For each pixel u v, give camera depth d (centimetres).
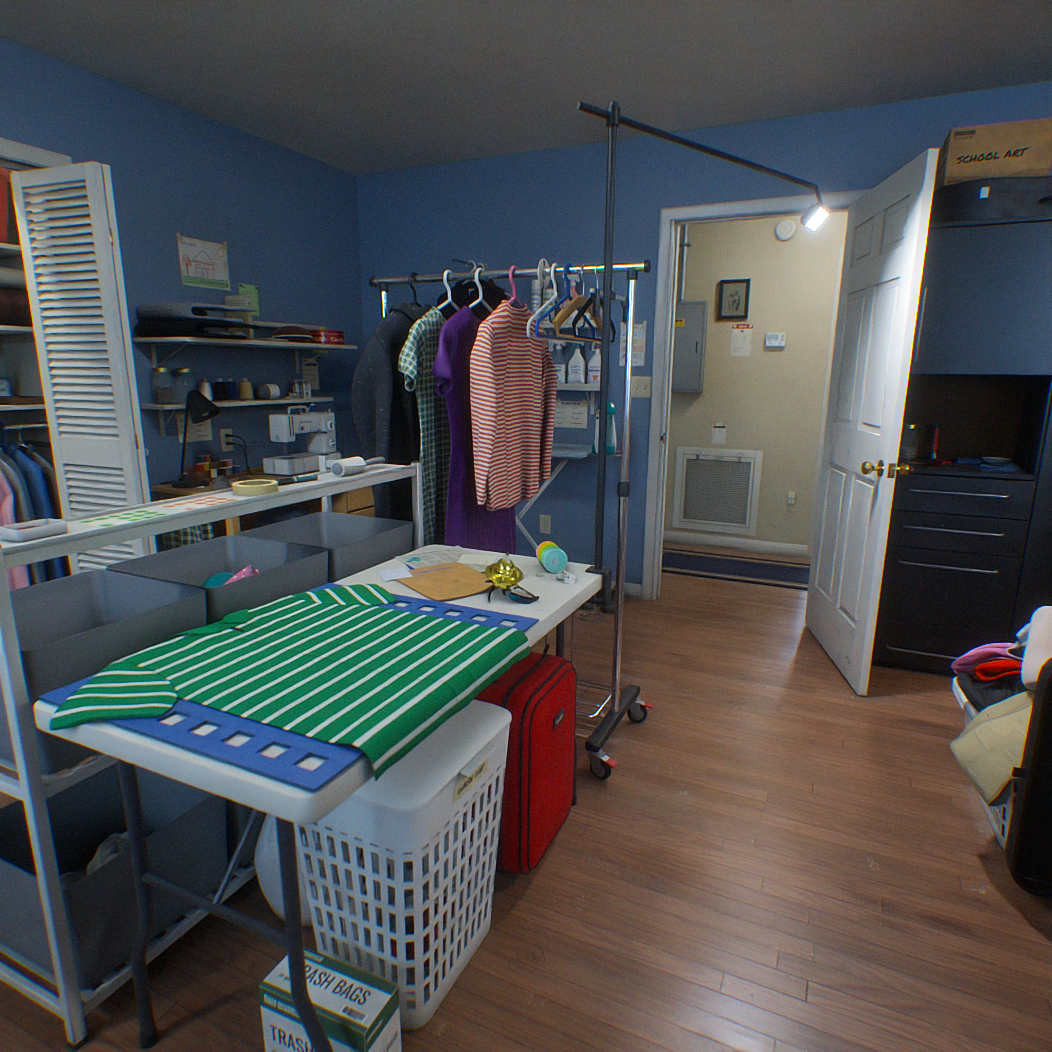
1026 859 173.7
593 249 368.9
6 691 115.6
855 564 288.4
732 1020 139.9
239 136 342.7
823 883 177.7
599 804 209.2
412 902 157.8
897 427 253.9
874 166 307.9
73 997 130.8
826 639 322.1
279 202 369.8
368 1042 115.5
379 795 121.8
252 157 351.1
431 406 227.8
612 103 163.8
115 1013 140.3
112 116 285.9
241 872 168.6
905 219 250.8
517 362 228.6
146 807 176.8
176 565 185.6
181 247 320.4
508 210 384.6
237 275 350.4
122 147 291.0
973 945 158.8
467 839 140.7
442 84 286.0
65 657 123.6
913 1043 135.5
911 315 244.7
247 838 120.2
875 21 231.7
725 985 147.9
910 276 242.9
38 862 123.2
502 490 226.5
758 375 479.5
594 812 205.4
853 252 307.3
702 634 345.2
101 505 282.9
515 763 162.2
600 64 266.1
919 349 275.1
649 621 362.5
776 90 289.2
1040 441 266.0
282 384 385.4
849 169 312.2
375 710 110.1
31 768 119.4
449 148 368.9
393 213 415.7
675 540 528.0
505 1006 142.6
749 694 281.4
